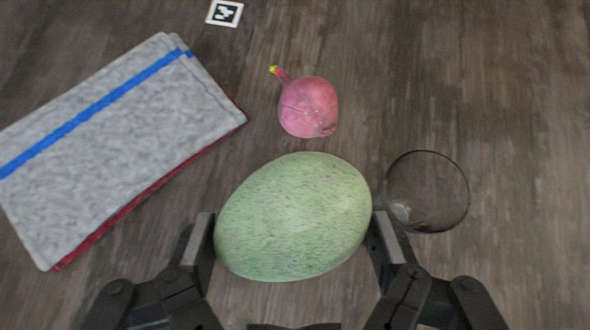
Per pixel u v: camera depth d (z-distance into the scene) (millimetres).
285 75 416
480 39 495
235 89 458
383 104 455
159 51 458
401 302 117
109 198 388
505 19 509
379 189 415
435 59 481
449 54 484
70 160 404
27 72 463
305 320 365
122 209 390
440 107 455
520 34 500
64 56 473
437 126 445
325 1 513
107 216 377
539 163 430
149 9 503
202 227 154
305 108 376
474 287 120
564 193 417
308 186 143
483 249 393
